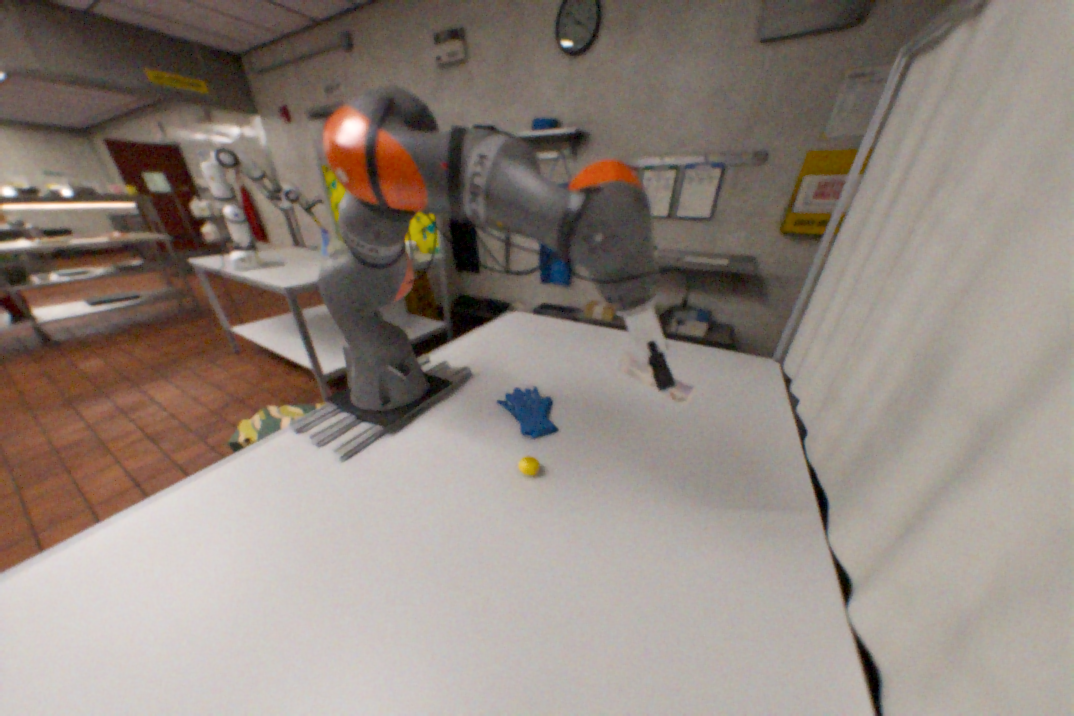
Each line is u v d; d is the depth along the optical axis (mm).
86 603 538
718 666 469
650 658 477
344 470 800
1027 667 294
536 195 439
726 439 907
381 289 846
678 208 2238
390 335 922
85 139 7377
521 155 454
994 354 413
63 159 7201
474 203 489
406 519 680
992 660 322
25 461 1807
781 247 2077
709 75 1918
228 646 488
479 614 526
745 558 609
